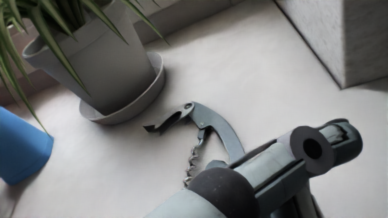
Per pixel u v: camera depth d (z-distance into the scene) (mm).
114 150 253
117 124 285
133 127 267
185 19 396
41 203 244
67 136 316
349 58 171
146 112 276
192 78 284
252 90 227
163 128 241
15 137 272
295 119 184
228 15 360
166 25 403
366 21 153
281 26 280
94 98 264
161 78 286
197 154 202
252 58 261
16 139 272
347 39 162
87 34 213
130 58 257
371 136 152
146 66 283
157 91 284
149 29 408
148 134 247
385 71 179
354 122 163
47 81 481
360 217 126
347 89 183
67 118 352
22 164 279
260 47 269
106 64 240
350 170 144
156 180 201
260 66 246
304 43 243
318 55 228
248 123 201
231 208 61
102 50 231
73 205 223
